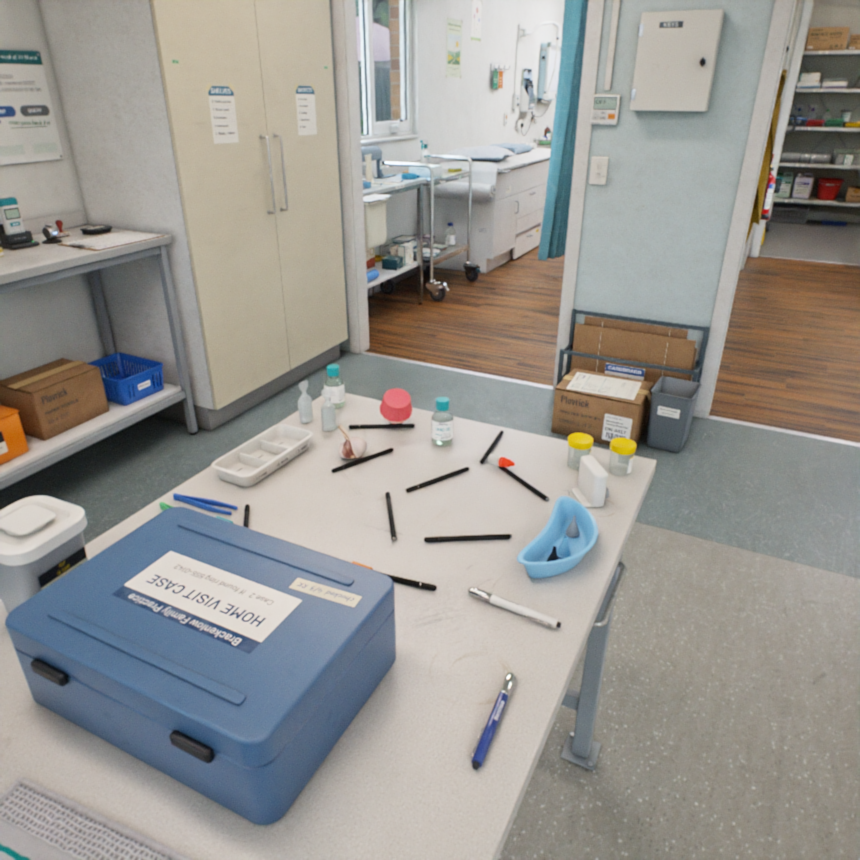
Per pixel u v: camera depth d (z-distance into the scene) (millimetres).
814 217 8167
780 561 2300
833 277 5723
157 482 2755
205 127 2691
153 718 656
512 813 674
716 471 2837
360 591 774
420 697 794
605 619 1035
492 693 799
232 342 3087
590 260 3239
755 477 2794
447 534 1082
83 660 681
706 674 1857
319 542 1063
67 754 726
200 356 2991
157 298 2965
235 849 635
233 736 602
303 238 3395
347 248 3814
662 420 2941
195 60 2581
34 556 822
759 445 3043
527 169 6071
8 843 637
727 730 1696
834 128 7393
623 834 1460
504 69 6591
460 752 728
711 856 1418
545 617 896
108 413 2780
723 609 2088
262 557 830
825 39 7181
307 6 3074
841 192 7954
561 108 4903
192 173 2680
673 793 1545
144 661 679
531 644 869
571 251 3250
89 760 719
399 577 974
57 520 875
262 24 2850
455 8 5515
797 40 5601
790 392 3570
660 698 1784
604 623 1030
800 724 1712
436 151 5728
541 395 3534
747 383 3678
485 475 1247
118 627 722
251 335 3194
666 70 2714
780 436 3121
